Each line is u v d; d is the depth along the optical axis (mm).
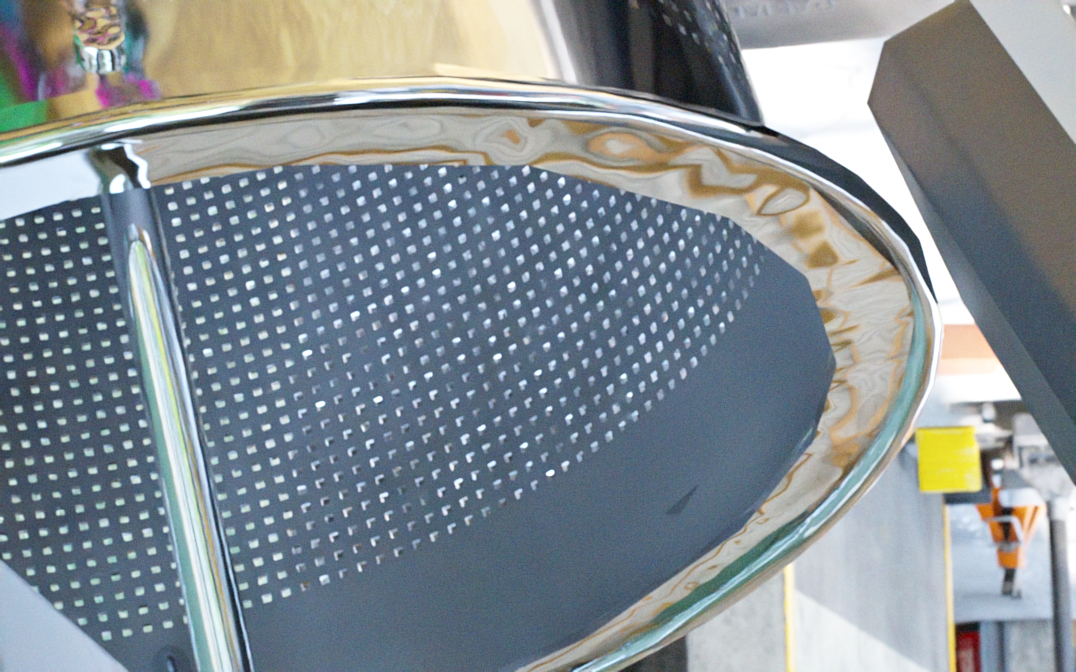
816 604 4408
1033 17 115
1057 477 5050
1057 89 112
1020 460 5167
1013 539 5919
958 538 7093
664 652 4761
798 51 3003
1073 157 109
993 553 7400
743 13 888
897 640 5336
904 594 5482
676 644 4758
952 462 5497
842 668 4622
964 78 115
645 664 4765
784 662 4095
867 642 4938
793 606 4164
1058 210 108
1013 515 5909
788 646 4100
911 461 5724
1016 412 5255
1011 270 108
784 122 3277
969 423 5372
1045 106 112
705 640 4133
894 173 3512
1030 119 111
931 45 117
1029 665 9121
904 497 5576
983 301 116
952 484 5529
